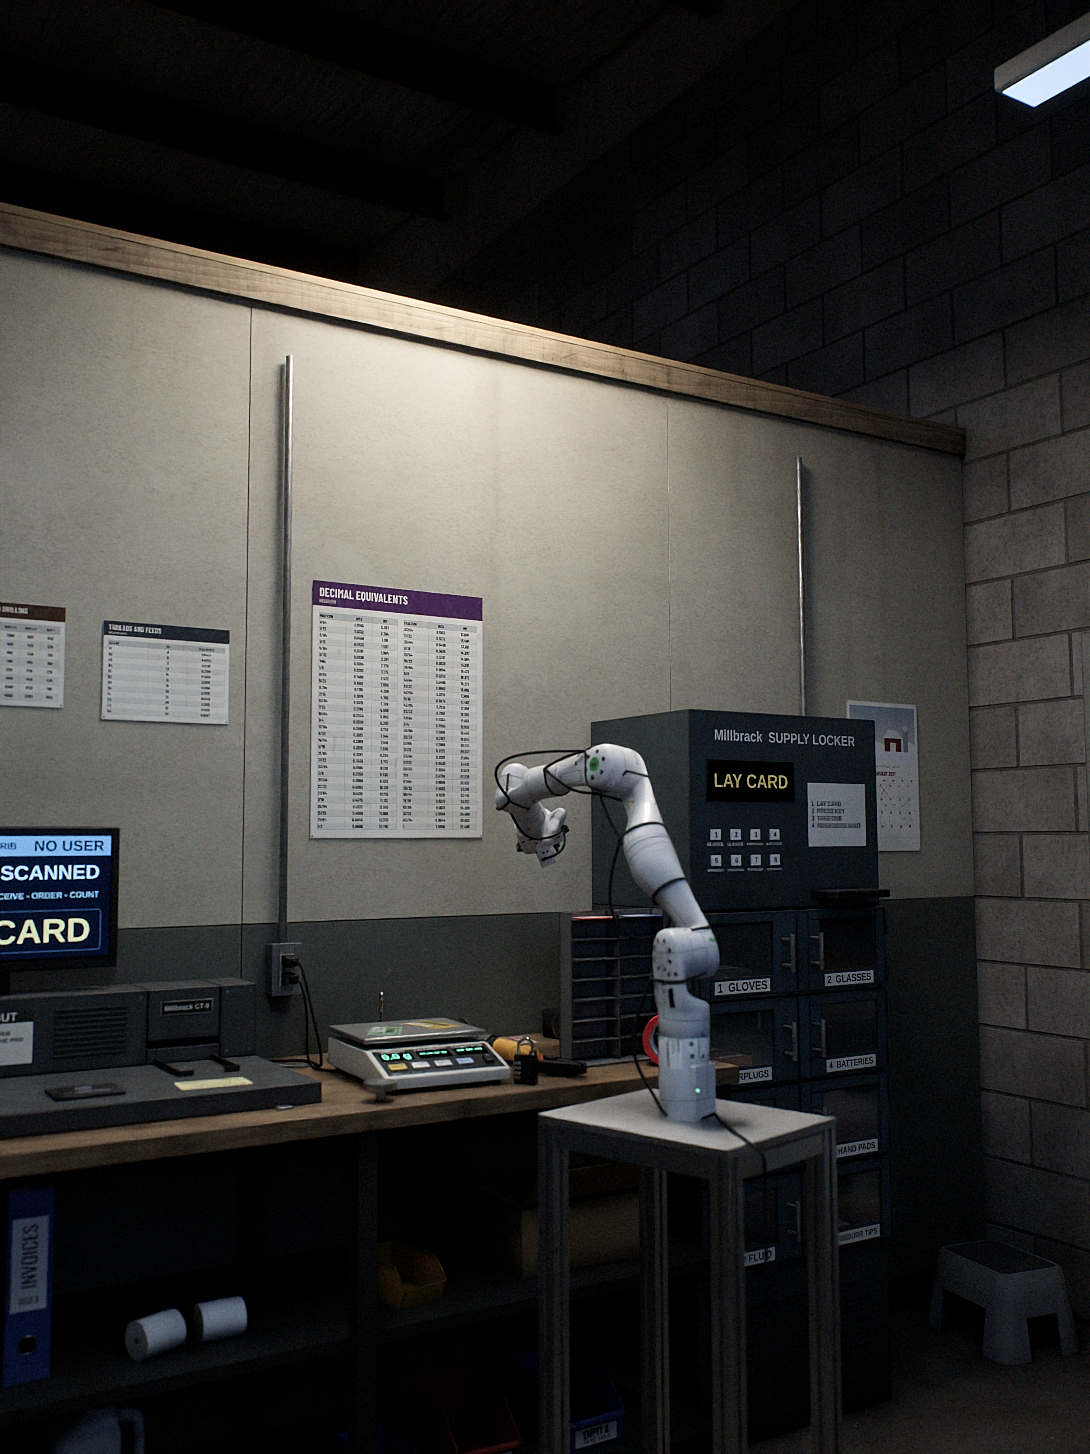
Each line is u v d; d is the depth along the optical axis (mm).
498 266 7137
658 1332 2520
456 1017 3246
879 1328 3324
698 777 3147
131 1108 2289
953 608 4308
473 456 3389
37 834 2624
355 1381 2389
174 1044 2717
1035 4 4202
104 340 2911
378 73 6130
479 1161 2996
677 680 3685
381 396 3262
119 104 6749
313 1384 2989
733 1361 2064
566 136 6630
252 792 3014
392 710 3213
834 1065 3279
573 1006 2933
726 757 3196
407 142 7226
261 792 3026
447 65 6369
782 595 3916
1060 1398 3332
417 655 3259
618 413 3645
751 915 3175
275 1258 2885
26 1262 2240
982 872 4239
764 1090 3156
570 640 3506
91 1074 2556
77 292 2888
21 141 7268
